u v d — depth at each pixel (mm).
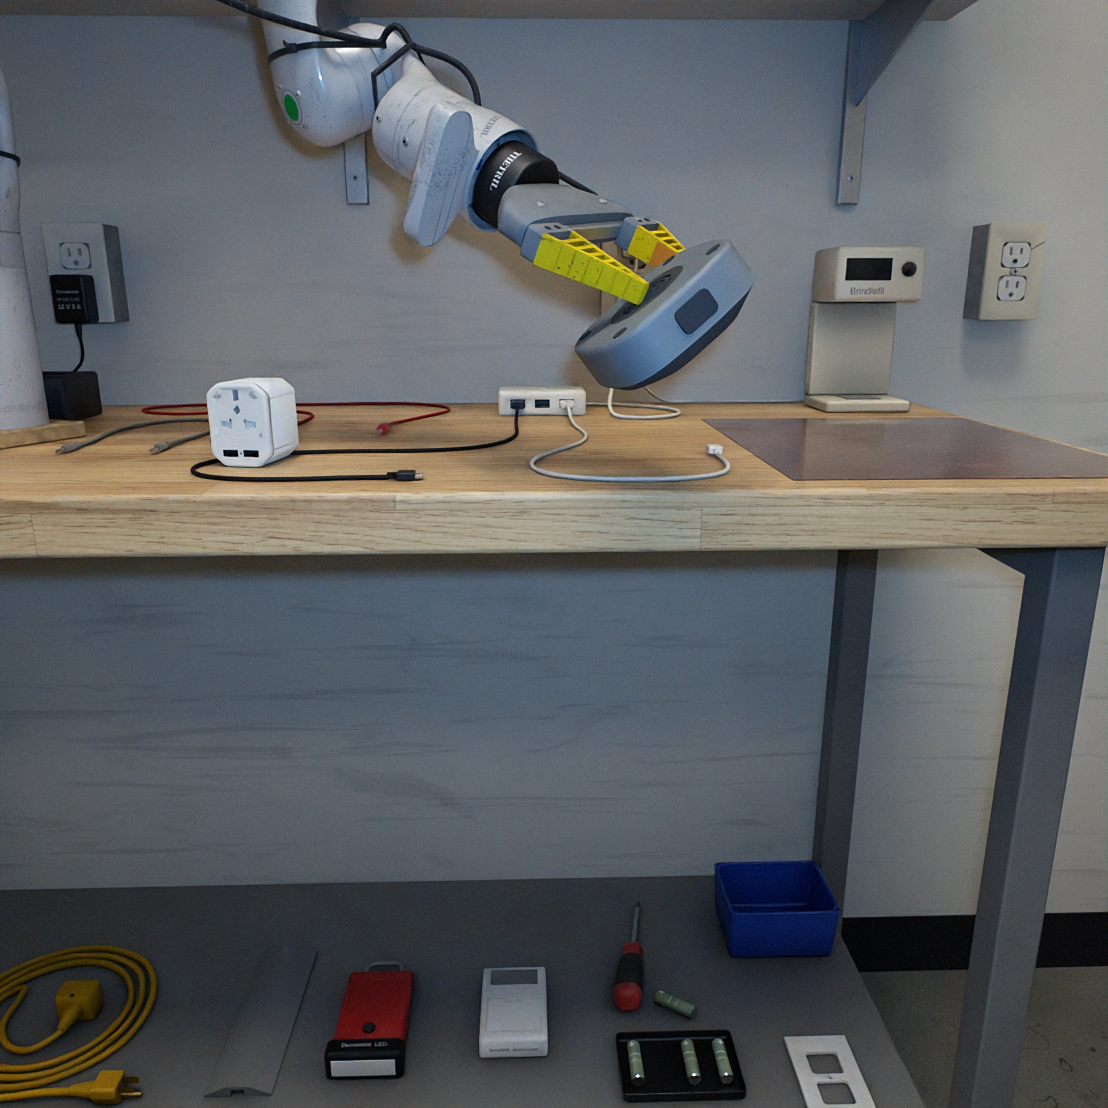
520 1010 1039
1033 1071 1256
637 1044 1003
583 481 661
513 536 634
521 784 1337
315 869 1366
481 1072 987
